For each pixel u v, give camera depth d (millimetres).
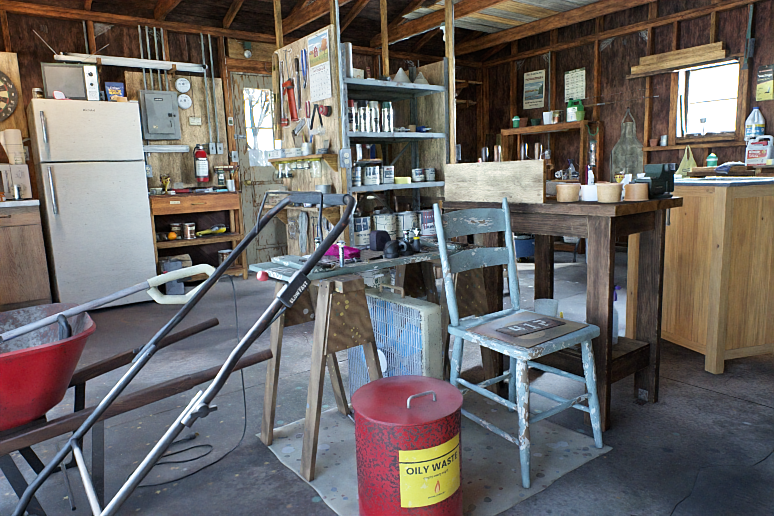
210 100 5161
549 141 6608
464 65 7141
